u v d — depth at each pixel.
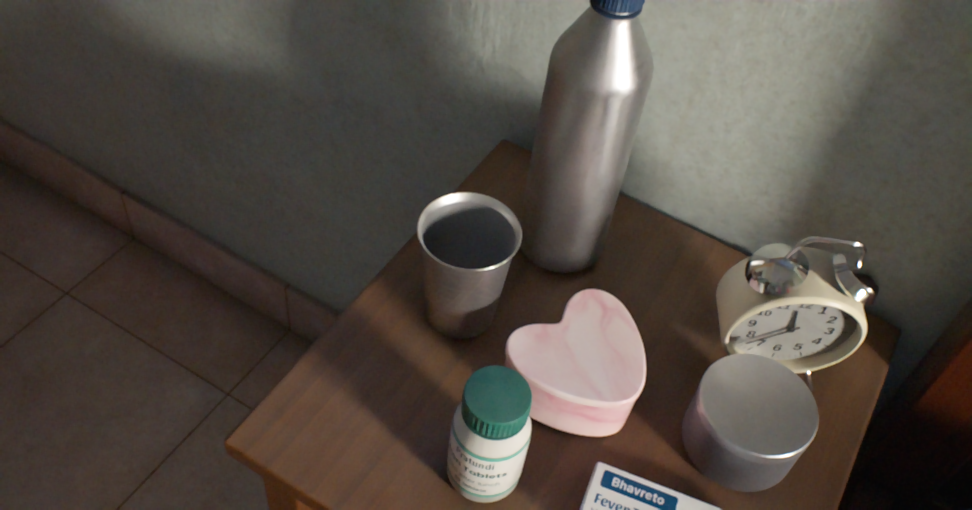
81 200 1.443
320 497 0.603
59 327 1.311
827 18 0.633
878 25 0.618
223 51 1.020
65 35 1.174
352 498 0.604
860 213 0.719
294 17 0.922
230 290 1.368
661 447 0.653
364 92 0.938
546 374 0.622
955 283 0.714
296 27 0.930
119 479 1.173
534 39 0.779
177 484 1.177
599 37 0.592
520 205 0.794
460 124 0.894
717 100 0.722
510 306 0.721
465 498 0.612
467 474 0.585
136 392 1.256
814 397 0.694
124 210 1.385
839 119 0.677
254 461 0.616
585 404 0.615
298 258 1.223
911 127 0.652
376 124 0.961
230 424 1.239
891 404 0.783
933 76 0.620
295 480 0.609
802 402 0.623
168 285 1.378
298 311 1.297
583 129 0.630
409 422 0.645
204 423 1.236
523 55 0.797
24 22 1.207
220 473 1.192
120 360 1.286
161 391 1.261
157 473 1.184
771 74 0.683
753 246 0.798
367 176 1.027
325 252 1.177
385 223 1.066
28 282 1.356
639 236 0.784
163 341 1.314
